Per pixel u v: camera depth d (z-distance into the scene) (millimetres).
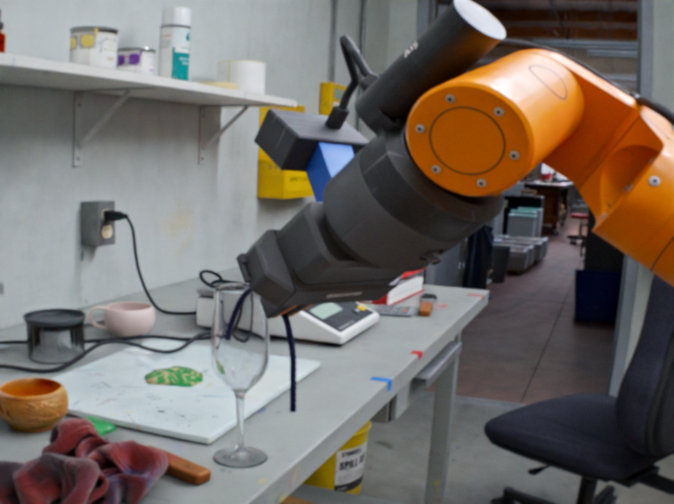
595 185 400
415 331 1370
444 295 1743
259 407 914
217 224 1989
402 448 2779
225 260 2052
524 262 7128
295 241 464
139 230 1661
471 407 3272
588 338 4623
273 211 2300
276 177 2147
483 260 5473
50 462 602
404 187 390
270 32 2136
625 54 9638
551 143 348
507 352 4252
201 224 1912
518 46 425
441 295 1742
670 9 2701
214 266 1999
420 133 348
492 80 327
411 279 1748
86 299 1509
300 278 464
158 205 1721
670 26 2715
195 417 852
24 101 1270
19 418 775
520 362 4038
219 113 1928
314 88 2485
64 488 601
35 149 1316
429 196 388
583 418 1907
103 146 1504
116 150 1547
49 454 610
